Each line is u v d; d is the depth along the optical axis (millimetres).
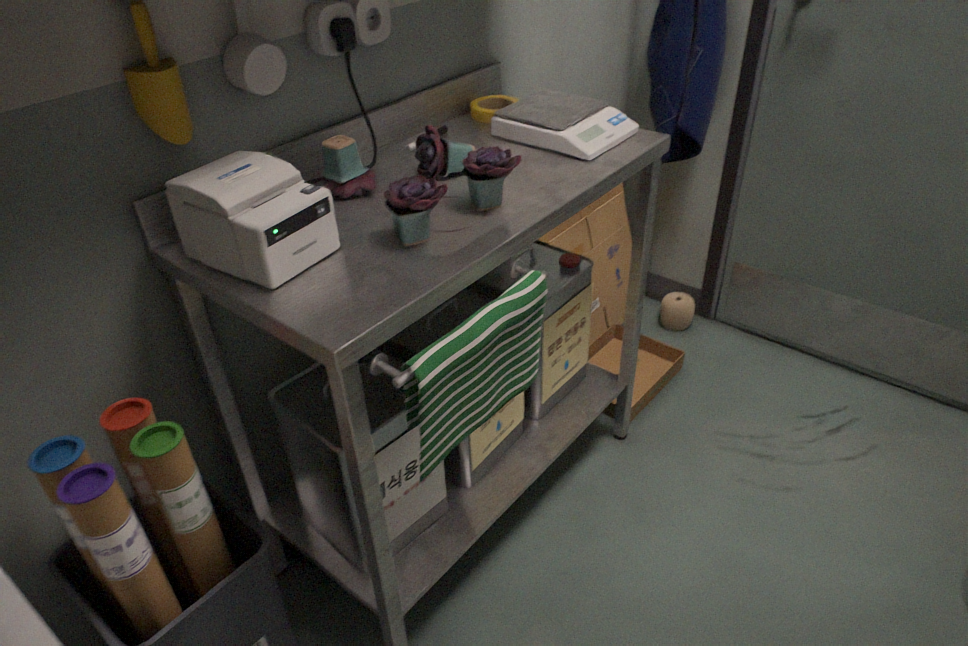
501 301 1047
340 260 1072
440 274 1029
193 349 1241
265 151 1231
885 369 2051
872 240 1902
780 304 2166
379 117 1389
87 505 950
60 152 977
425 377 938
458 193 1249
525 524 1704
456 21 1482
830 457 1846
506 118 1429
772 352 2207
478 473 1548
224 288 1018
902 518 1683
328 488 1287
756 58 1868
